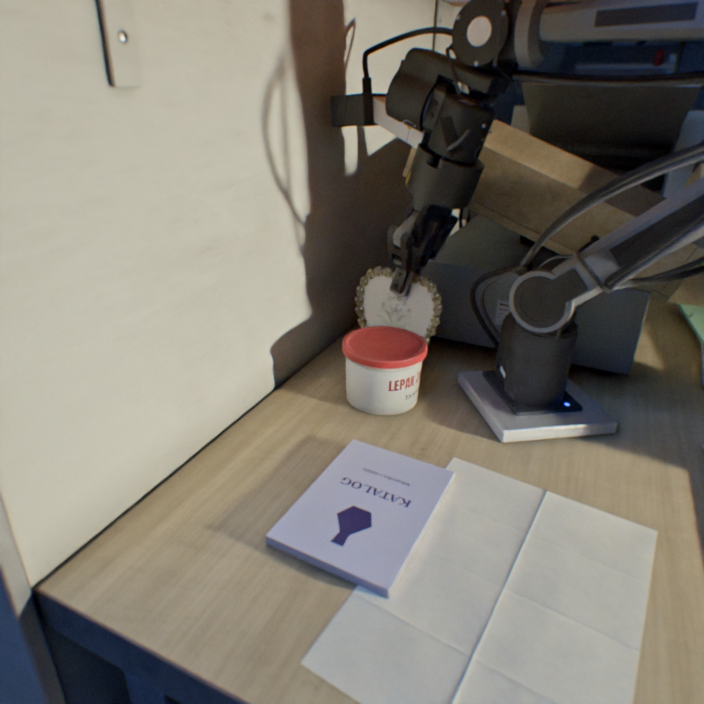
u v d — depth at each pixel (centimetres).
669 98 97.7
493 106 140.7
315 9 56.2
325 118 62.6
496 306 70.3
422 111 55.2
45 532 38.4
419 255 61.8
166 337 45.7
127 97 37.3
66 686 43.2
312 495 46.0
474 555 41.5
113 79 35.3
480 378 64.4
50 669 41.0
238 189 50.5
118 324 40.6
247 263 54.3
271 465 51.0
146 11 37.3
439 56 53.9
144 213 40.8
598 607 37.5
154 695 43.0
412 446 54.2
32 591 38.4
